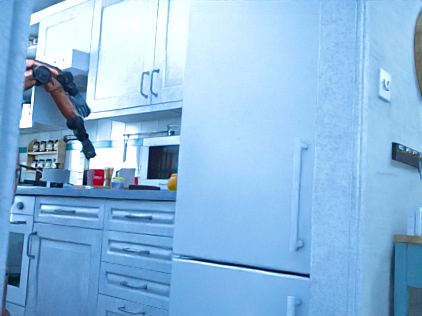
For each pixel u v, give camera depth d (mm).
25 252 2620
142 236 2051
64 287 2365
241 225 1633
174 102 2405
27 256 2603
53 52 3196
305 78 1540
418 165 1678
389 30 1525
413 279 1435
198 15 1880
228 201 1681
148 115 2810
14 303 2663
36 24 3399
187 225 1790
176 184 2048
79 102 2682
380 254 1431
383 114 1472
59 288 2390
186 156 1834
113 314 2123
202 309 1699
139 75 2600
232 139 1701
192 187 1796
